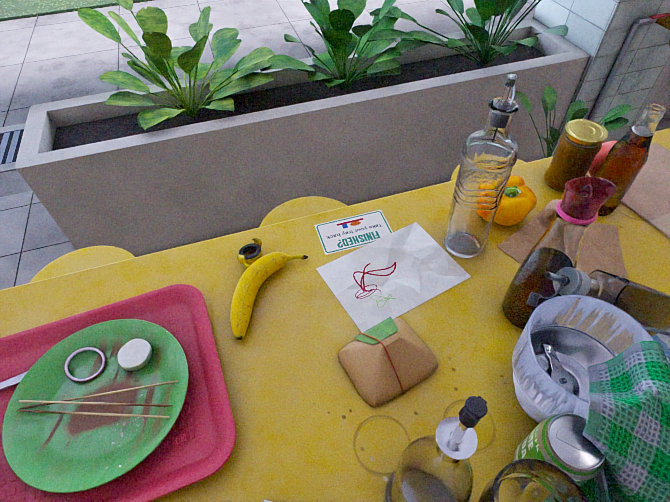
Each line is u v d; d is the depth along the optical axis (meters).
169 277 0.725
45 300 0.700
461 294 0.690
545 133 1.953
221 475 0.527
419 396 0.585
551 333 0.574
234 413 0.575
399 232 0.779
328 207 1.260
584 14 1.690
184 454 0.538
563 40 1.800
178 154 1.459
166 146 1.425
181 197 1.590
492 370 0.607
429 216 0.804
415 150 1.782
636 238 0.759
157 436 0.531
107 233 1.604
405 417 0.567
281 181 1.681
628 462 0.422
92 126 1.578
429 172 1.903
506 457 0.533
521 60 1.830
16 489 0.516
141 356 0.596
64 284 0.720
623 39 1.674
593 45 1.686
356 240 0.769
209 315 0.675
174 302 0.683
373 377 0.570
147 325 0.632
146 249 1.719
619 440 0.424
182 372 0.584
